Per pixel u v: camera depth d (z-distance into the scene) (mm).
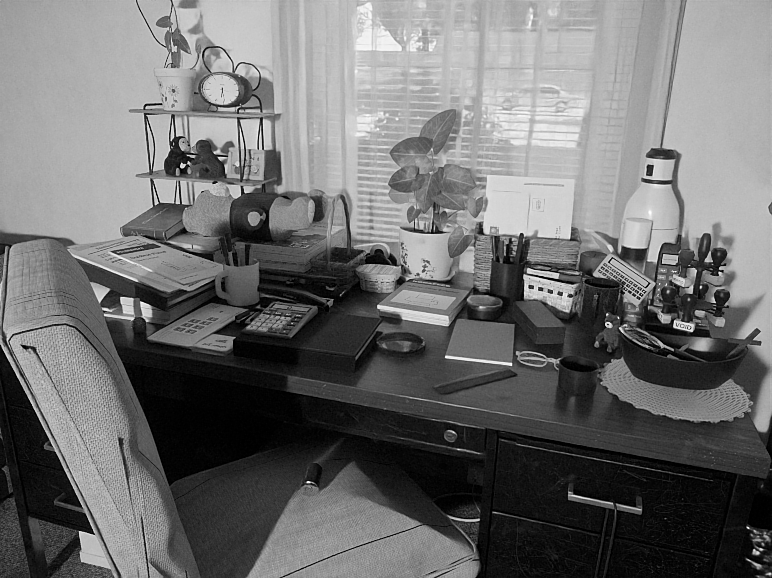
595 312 1300
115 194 2098
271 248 1565
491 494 1072
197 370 1159
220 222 1599
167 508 789
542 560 1078
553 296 1400
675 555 998
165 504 786
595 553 1042
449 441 1064
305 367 1132
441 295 1461
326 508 1094
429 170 1586
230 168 1746
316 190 1601
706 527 968
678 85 1493
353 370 1112
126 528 758
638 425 965
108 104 1999
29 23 1999
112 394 707
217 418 1543
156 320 1317
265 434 1816
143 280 1292
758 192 1510
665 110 1502
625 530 1012
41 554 1537
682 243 1597
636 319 1348
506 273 1446
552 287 1395
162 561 802
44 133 2112
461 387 1066
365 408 1101
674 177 1556
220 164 1750
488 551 1108
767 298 1575
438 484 1990
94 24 1928
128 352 1198
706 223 1566
